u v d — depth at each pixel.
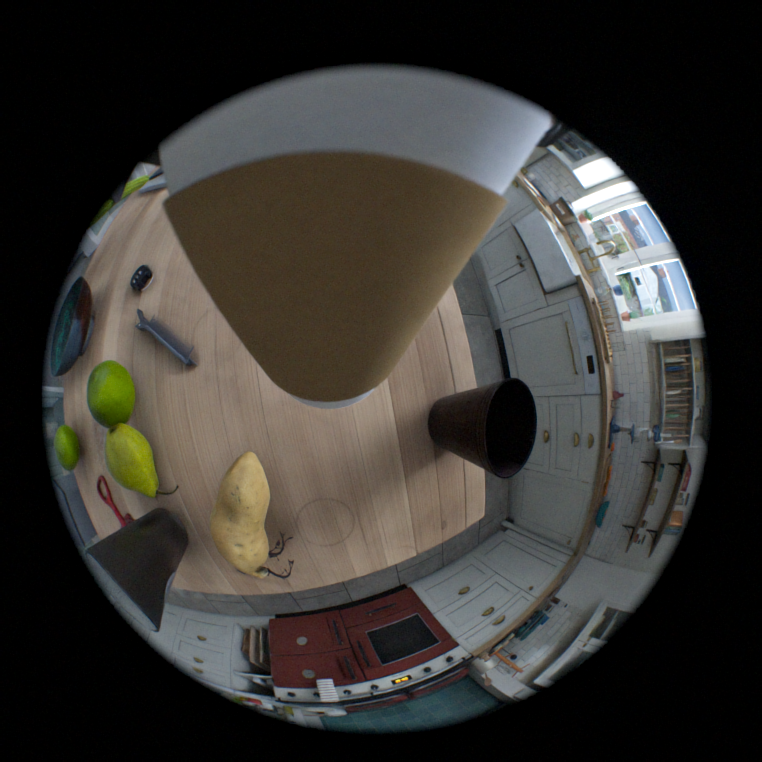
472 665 0.378
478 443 0.151
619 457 0.836
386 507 0.222
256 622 0.709
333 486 0.203
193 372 0.157
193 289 0.152
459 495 0.258
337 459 0.206
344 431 0.209
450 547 1.368
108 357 0.099
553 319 0.967
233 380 0.173
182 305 0.148
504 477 0.153
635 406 0.692
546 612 0.625
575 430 0.939
